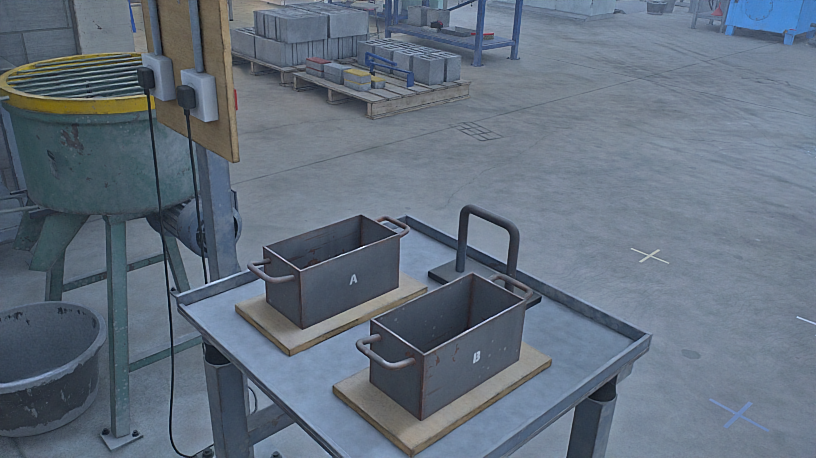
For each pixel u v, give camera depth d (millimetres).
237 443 1277
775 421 2053
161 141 1718
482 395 966
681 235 3203
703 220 3367
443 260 1355
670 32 8490
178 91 1262
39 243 1782
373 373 968
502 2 9967
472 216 3312
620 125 4786
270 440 1906
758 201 3615
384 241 1155
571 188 3686
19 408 1815
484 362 973
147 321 2409
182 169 1790
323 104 4996
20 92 1633
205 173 1444
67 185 1699
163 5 1332
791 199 3657
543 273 2825
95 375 1991
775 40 8234
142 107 1646
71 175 1686
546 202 3500
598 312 1166
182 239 1809
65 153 1661
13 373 2091
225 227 1510
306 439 1914
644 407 2089
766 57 7241
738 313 2598
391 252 1178
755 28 8180
